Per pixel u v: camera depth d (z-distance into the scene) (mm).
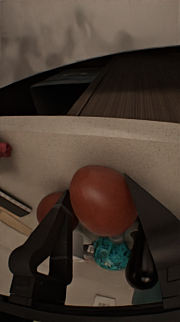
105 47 140
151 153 119
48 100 825
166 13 100
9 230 581
